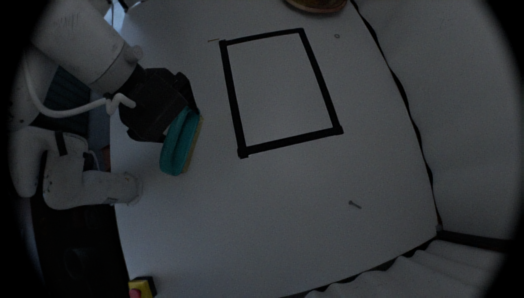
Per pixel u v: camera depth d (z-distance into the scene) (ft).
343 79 2.173
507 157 0.939
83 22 0.399
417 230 1.801
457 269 1.107
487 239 1.064
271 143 1.997
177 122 1.099
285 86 2.139
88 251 3.322
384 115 2.085
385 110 2.099
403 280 1.410
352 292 1.491
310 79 2.164
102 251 3.656
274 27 2.330
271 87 2.134
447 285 0.977
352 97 2.124
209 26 2.334
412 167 1.956
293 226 1.824
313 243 1.789
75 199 1.029
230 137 2.007
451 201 1.613
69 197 0.977
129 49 0.590
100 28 0.470
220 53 2.232
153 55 2.237
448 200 1.656
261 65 2.196
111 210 4.506
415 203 1.868
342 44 2.290
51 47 0.358
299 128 2.035
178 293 1.647
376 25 2.283
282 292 1.678
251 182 1.912
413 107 2.030
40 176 2.175
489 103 1.054
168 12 2.416
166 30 2.331
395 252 1.755
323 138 2.015
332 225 1.827
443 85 1.514
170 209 1.839
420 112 1.921
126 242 1.744
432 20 1.352
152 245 1.751
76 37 0.401
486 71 0.982
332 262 1.745
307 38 2.296
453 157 1.557
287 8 2.417
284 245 1.784
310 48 2.261
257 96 2.109
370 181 1.922
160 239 1.769
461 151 1.436
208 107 2.077
